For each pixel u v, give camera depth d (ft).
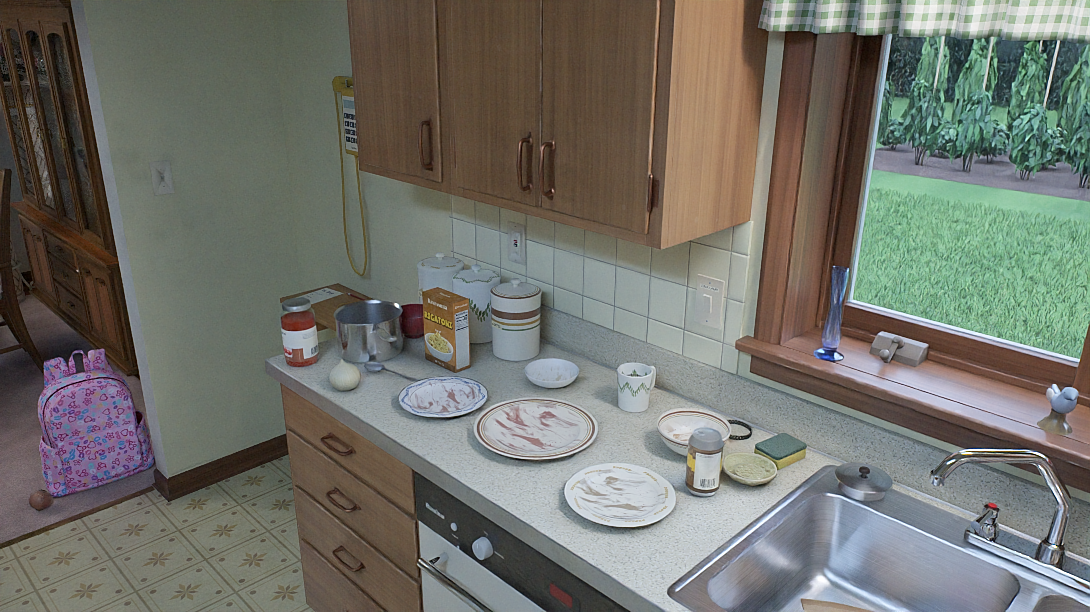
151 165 9.048
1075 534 4.560
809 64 5.049
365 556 6.693
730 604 4.594
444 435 5.802
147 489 10.383
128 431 10.468
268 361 6.951
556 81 5.197
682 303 6.217
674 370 6.382
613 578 4.380
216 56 9.265
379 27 6.399
